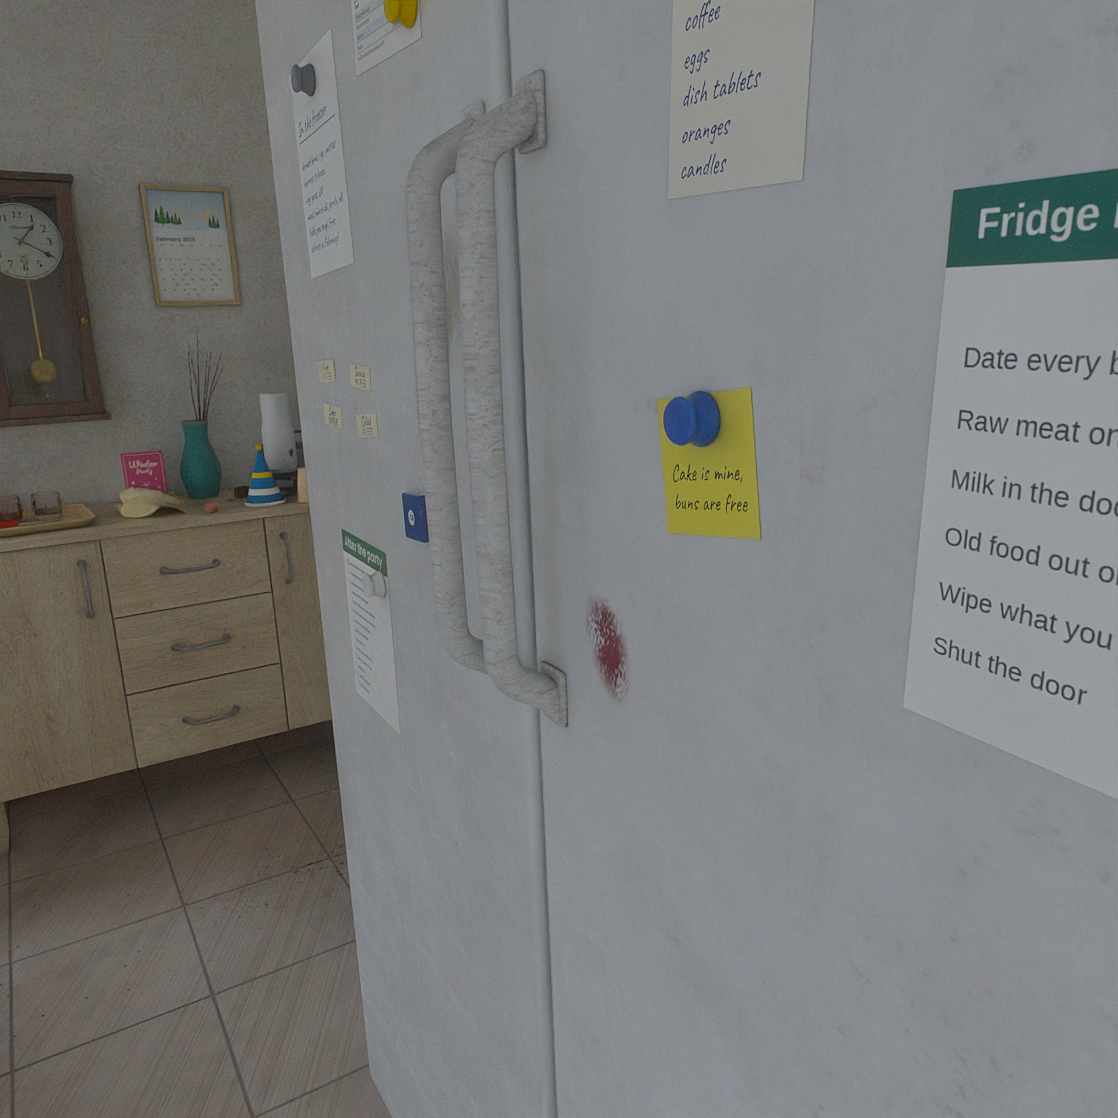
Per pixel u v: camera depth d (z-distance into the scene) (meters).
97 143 2.376
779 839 0.475
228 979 1.779
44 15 2.264
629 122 0.487
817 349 0.400
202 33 2.453
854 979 0.444
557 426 0.603
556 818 0.698
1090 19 0.284
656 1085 0.630
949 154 0.332
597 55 0.502
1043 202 0.305
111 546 2.198
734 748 0.495
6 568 2.091
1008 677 0.344
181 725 2.371
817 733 0.438
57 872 2.166
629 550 0.553
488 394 0.575
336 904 2.003
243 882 2.099
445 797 0.905
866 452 0.386
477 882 0.866
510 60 0.584
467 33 0.622
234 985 1.761
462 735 0.839
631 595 0.559
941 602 0.365
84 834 2.332
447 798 0.901
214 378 2.549
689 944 0.565
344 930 1.914
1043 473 0.320
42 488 2.464
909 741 0.391
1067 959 0.343
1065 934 0.342
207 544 2.316
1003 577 0.339
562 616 0.638
